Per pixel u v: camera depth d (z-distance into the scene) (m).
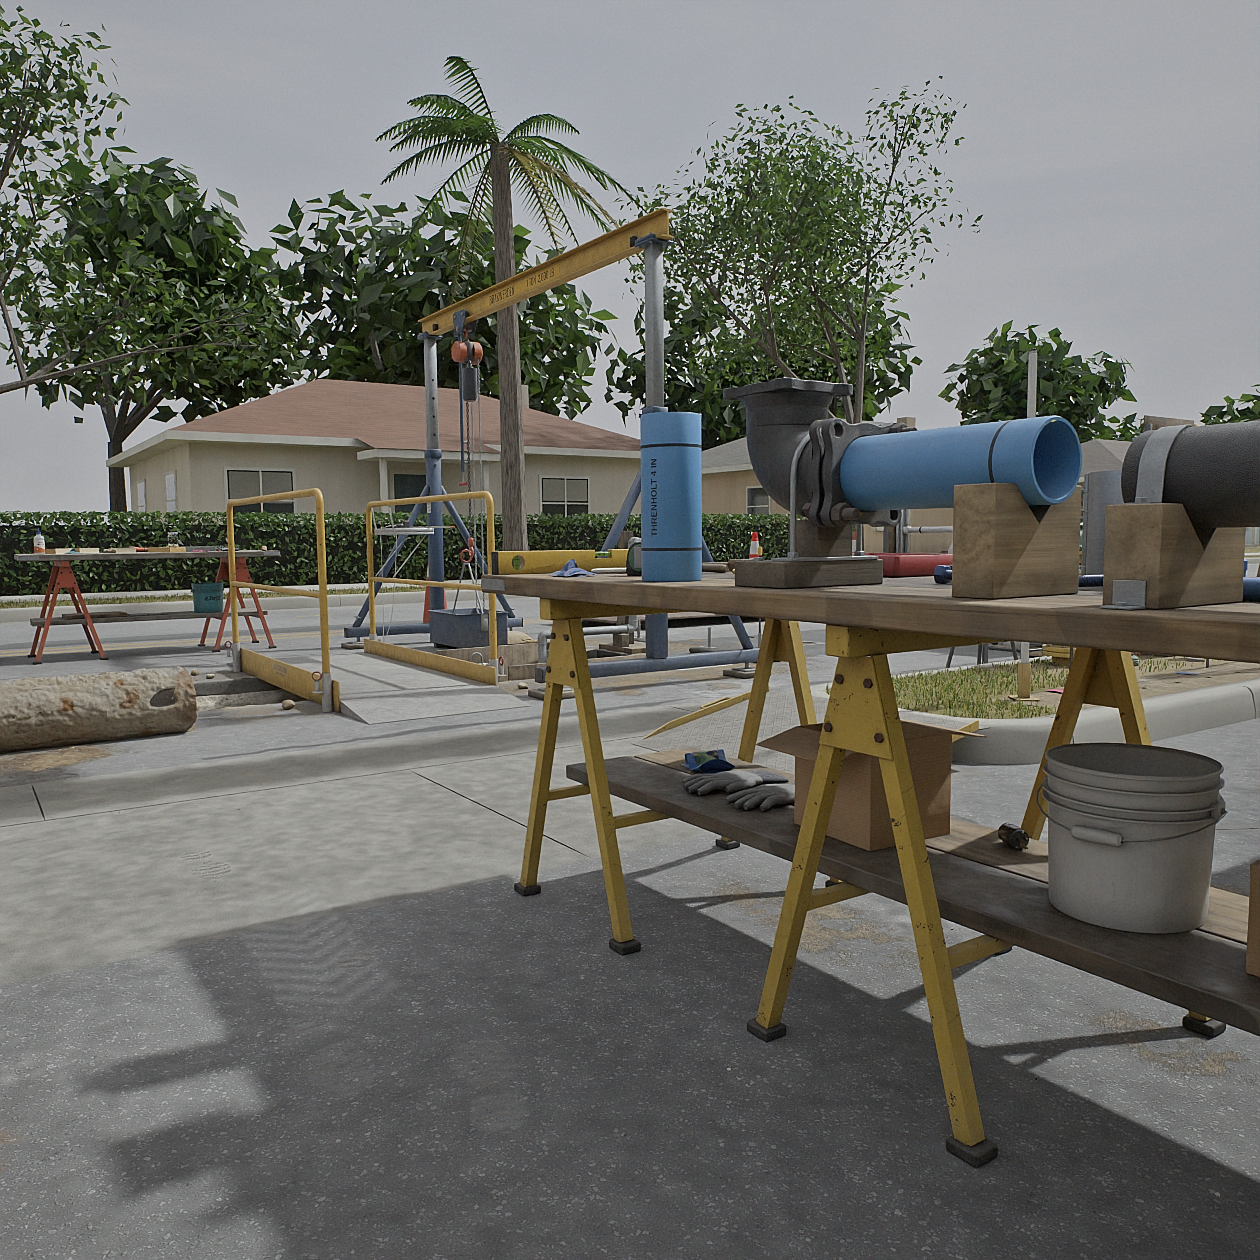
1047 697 4.599
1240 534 1.276
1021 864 1.802
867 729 1.558
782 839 1.966
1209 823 1.485
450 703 5.338
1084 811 1.513
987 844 1.920
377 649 7.268
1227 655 1.061
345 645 8.310
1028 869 1.775
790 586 1.714
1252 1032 1.252
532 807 2.493
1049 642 1.233
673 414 1.985
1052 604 1.292
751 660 6.443
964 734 1.990
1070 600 1.364
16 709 4.279
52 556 7.411
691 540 2.022
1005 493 1.389
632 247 5.950
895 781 1.524
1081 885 1.529
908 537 12.257
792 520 1.732
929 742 1.939
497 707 5.324
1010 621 1.276
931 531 11.811
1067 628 1.211
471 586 5.970
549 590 2.240
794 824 2.066
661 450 1.996
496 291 7.471
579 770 2.571
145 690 4.582
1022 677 4.521
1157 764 1.654
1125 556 1.210
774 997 1.784
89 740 4.508
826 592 1.605
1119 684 1.905
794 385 1.736
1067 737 2.017
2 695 4.278
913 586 1.756
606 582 2.050
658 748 4.265
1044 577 1.452
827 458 1.659
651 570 2.031
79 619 7.683
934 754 1.948
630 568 2.351
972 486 1.407
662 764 2.624
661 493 2.004
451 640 8.021
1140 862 1.473
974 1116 1.461
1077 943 1.453
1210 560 1.240
